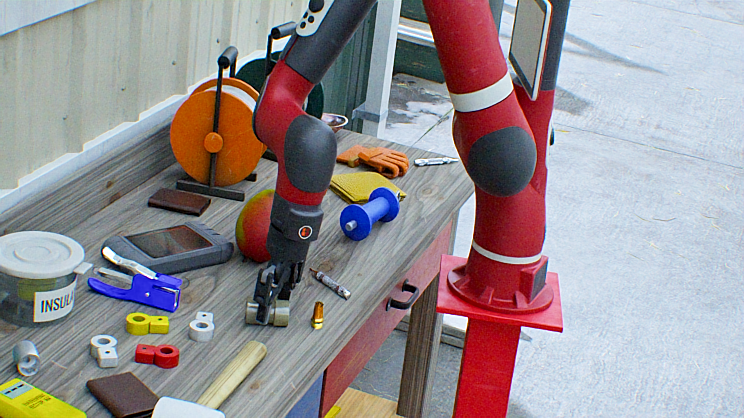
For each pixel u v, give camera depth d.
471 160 2.311
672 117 6.952
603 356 4.423
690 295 4.957
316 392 2.464
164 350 2.228
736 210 5.833
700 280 5.095
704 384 4.340
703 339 4.638
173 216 2.762
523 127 2.294
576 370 4.310
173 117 2.991
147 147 2.877
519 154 2.290
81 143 2.684
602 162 6.169
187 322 2.359
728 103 7.325
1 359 2.164
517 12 2.559
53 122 2.596
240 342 2.319
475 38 2.208
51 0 2.450
